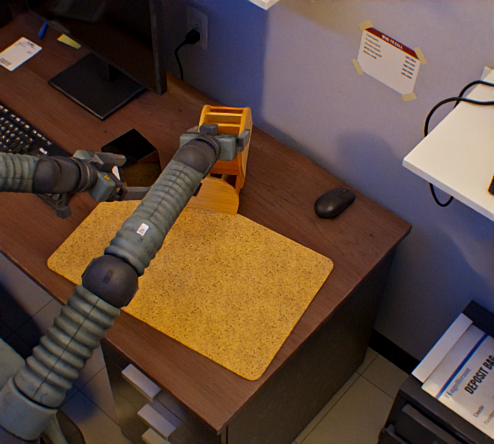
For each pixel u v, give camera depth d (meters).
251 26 2.059
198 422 1.809
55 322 1.348
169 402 1.863
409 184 2.021
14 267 2.775
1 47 2.353
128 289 1.353
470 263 2.045
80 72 2.274
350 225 1.987
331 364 2.203
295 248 1.936
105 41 2.070
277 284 1.873
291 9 1.923
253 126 2.181
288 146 2.266
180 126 2.175
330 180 2.073
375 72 1.862
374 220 1.998
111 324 1.364
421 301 2.288
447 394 1.926
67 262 1.895
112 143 1.990
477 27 1.596
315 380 2.159
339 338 2.109
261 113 2.257
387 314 2.446
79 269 1.884
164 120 2.187
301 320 1.821
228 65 2.224
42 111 2.198
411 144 1.929
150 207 1.433
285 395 1.996
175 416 1.899
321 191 2.050
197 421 1.810
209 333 1.790
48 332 1.345
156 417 1.969
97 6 1.995
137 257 1.378
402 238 1.984
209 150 1.618
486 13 1.561
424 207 2.035
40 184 1.506
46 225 1.964
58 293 1.848
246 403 1.710
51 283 1.864
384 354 2.588
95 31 2.073
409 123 1.890
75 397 2.489
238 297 1.849
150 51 1.958
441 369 1.958
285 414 2.107
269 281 1.877
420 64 1.757
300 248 1.936
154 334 1.790
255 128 2.177
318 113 2.091
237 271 1.892
